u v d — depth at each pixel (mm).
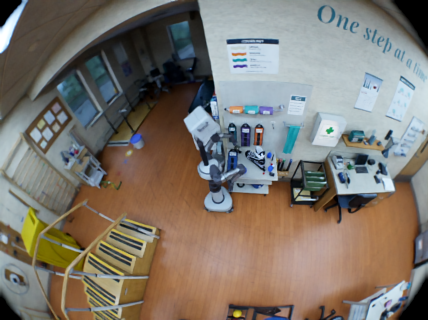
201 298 1545
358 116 1132
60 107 2368
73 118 2838
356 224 1620
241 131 1707
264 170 1714
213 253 1951
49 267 1635
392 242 1034
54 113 2231
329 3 413
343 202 1552
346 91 992
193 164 3004
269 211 2186
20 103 1216
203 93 3731
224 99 1455
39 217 1824
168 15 3165
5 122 909
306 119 1422
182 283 1715
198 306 1468
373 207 1639
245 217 2206
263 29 834
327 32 647
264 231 2016
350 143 1291
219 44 1021
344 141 1343
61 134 2544
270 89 1254
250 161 1849
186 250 2031
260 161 1624
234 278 1675
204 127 1048
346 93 1008
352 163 1491
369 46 505
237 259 1841
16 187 1297
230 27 880
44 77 1117
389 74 550
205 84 4082
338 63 821
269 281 1548
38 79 1119
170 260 1956
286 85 1174
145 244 1870
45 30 290
